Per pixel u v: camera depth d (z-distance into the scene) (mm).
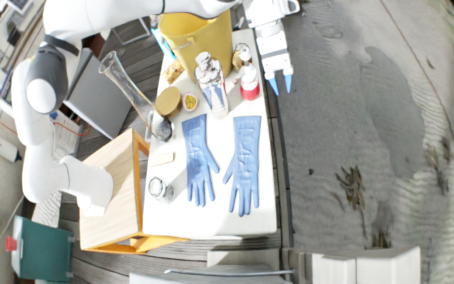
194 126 680
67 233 1368
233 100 670
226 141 630
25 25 1324
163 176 663
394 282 78
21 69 223
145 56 1828
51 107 252
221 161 614
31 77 195
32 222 1000
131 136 758
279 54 366
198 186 606
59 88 245
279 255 930
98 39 3289
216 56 593
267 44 366
